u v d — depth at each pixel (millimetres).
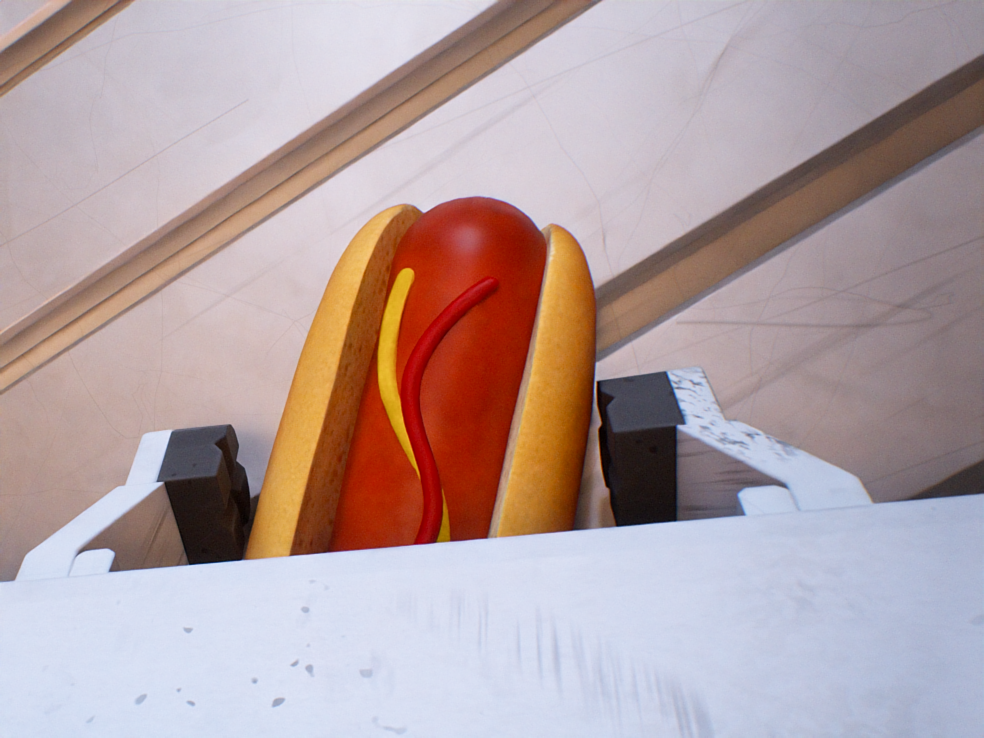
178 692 117
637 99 190
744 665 104
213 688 117
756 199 184
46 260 217
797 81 184
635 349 186
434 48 202
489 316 163
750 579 112
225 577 131
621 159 190
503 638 113
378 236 171
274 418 201
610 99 191
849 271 178
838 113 181
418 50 202
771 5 186
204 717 114
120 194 214
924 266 175
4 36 226
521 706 106
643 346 185
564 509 162
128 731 114
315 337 173
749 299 182
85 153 218
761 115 184
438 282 165
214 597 128
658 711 102
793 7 185
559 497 161
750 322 181
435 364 163
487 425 163
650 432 152
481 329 162
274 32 210
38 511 211
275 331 203
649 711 102
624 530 123
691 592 112
